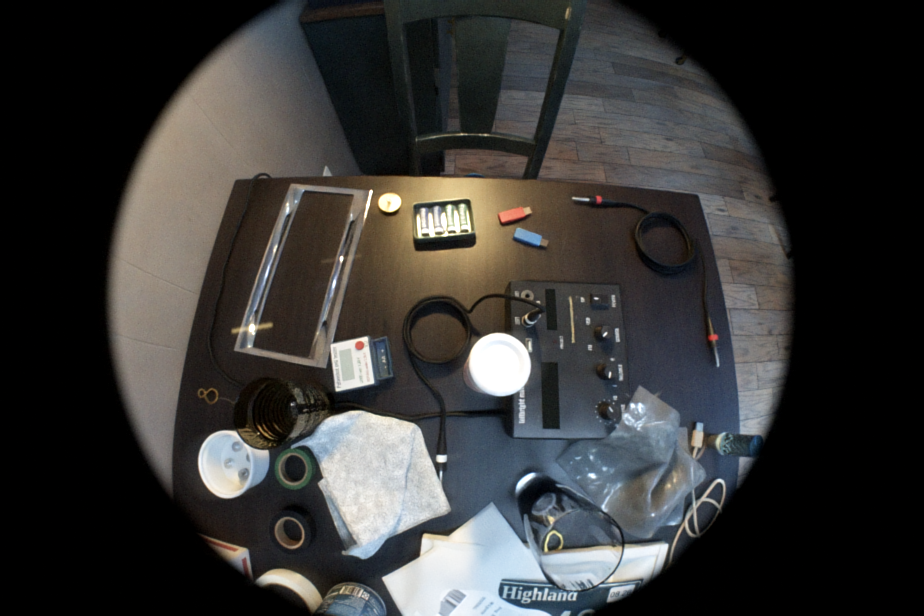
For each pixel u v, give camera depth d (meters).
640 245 0.467
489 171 1.455
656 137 1.525
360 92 0.935
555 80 0.590
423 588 0.333
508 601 0.328
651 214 0.482
